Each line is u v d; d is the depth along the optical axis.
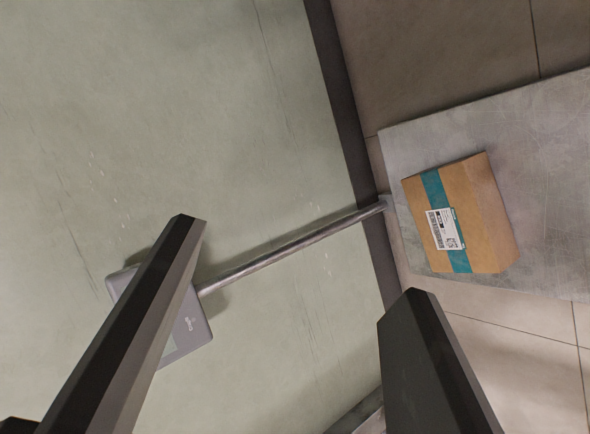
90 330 0.729
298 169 0.988
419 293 0.096
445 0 0.762
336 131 1.055
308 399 1.026
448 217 0.757
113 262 0.748
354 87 1.067
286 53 0.958
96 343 0.052
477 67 0.757
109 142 0.738
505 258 0.717
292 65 0.968
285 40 0.955
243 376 0.915
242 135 0.896
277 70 0.944
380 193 1.138
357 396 1.128
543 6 0.628
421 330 0.085
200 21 0.832
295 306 0.994
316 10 1.001
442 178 0.736
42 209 0.681
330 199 1.050
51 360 0.694
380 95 0.997
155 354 0.066
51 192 0.687
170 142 0.803
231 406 0.899
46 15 0.676
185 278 0.078
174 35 0.802
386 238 1.173
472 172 0.696
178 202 0.816
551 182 0.648
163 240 0.076
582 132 0.584
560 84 0.585
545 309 0.824
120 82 0.746
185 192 0.824
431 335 0.083
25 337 0.672
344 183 1.077
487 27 0.713
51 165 0.686
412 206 0.831
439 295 1.085
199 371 0.853
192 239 0.079
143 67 0.769
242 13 0.887
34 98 0.670
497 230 0.715
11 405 0.663
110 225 0.743
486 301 0.951
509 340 0.935
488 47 0.725
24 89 0.661
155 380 0.799
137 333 0.055
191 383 0.843
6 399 0.659
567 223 0.651
